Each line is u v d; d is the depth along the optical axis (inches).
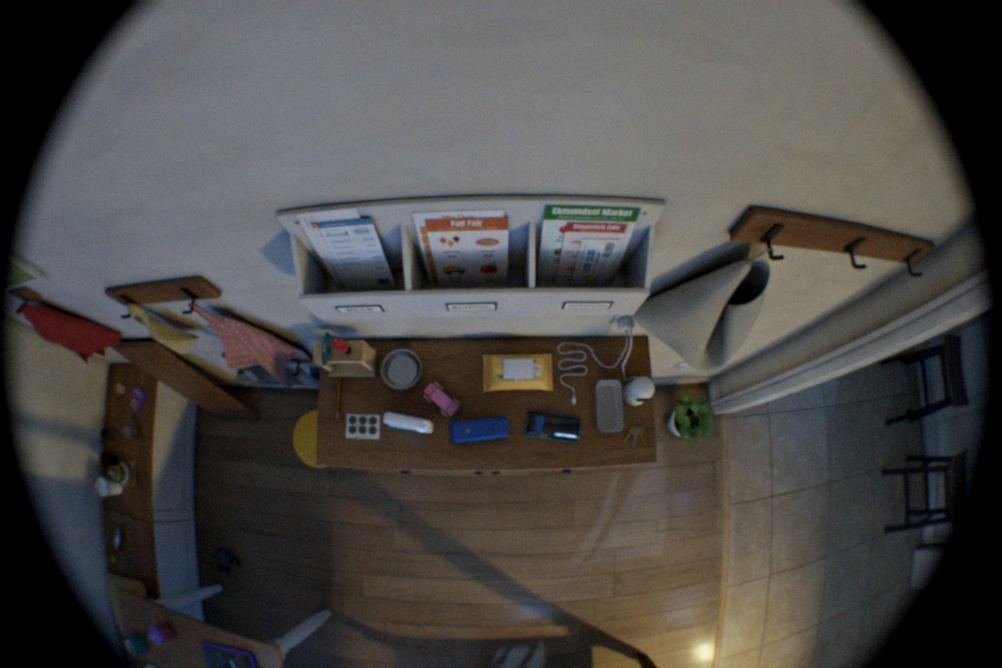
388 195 25.10
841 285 36.43
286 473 79.43
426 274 34.22
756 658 65.73
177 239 27.10
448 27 13.87
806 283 36.57
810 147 18.53
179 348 45.63
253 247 29.81
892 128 14.87
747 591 71.05
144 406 65.19
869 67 11.77
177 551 65.89
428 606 72.36
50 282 29.93
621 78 16.34
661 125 19.06
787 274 34.89
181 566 65.83
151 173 19.26
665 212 26.83
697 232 29.04
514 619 71.59
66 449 51.19
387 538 76.20
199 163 19.60
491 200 25.33
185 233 26.49
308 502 77.88
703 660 66.91
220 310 42.20
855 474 76.75
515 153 21.78
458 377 52.05
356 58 14.95
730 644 67.55
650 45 14.31
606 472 79.54
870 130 15.71
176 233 26.27
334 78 15.87
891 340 33.55
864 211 23.29
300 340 53.65
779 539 73.92
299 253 28.61
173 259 30.02
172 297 35.91
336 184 23.58
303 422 72.52
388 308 31.66
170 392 72.44
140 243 26.64
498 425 47.82
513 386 50.60
